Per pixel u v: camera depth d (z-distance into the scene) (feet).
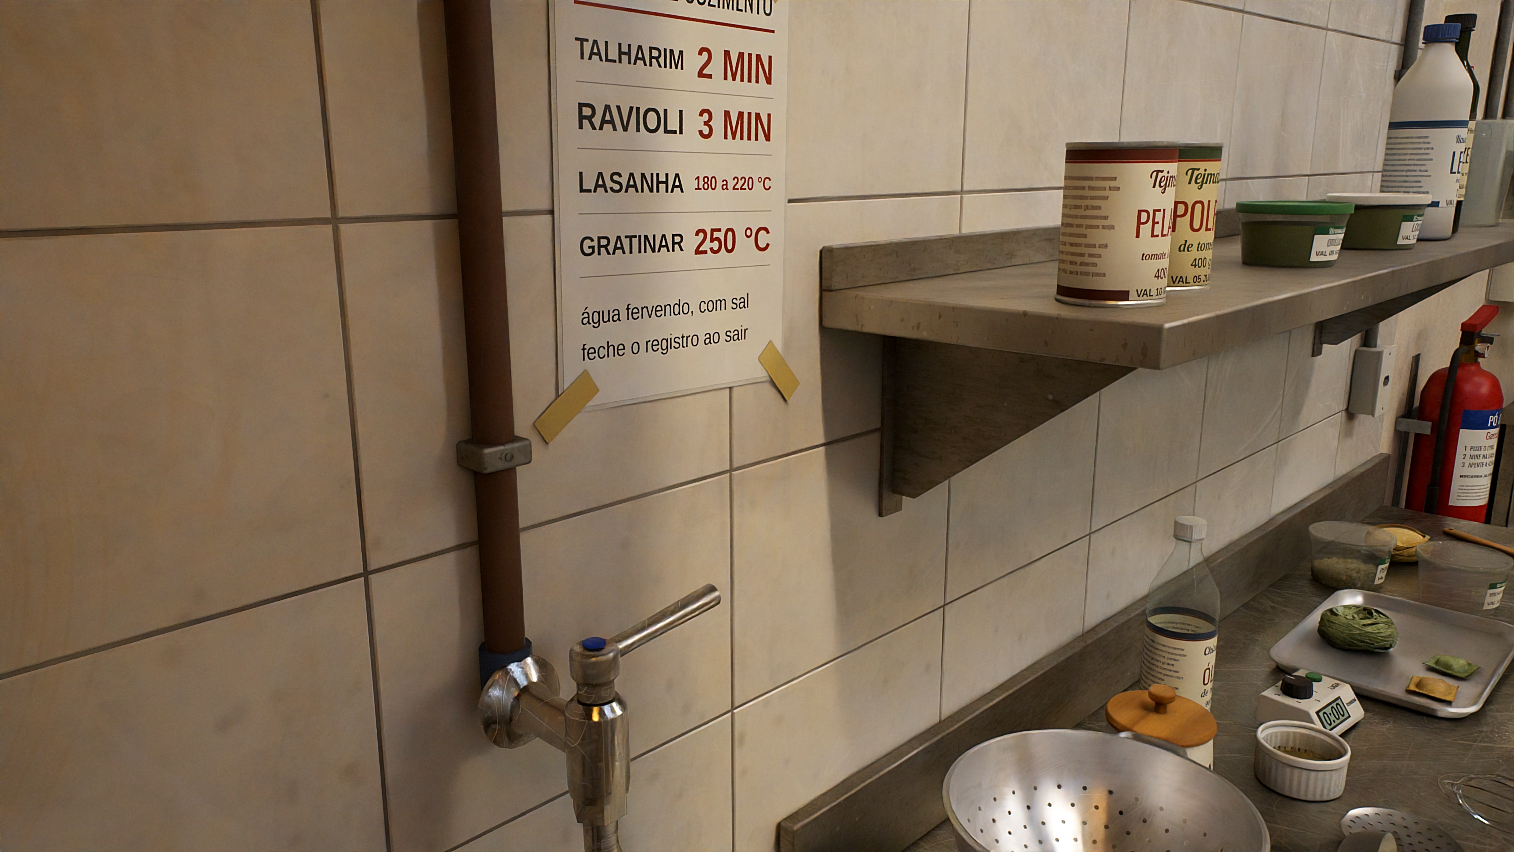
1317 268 3.452
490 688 2.280
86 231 1.724
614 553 2.600
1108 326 2.433
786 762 3.207
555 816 2.601
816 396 3.037
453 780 2.376
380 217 2.059
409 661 2.250
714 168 2.621
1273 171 5.120
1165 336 2.356
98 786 1.865
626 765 2.171
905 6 3.041
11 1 1.608
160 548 1.871
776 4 2.680
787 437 2.978
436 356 2.182
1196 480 5.081
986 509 3.784
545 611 2.480
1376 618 5.079
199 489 1.900
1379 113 6.049
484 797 2.443
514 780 2.496
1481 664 4.930
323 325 2.008
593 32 2.316
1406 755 4.194
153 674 1.897
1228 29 4.528
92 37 1.685
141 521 1.843
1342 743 3.982
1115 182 2.538
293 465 2.011
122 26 1.711
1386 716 4.481
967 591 3.780
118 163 1.735
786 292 2.882
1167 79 4.219
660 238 2.536
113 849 1.899
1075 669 4.313
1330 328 5.869
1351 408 6.499
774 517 2.992
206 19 1.792
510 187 2.240
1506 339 9.444
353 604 2.141
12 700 1.753
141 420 1.817
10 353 1.674
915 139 3.169
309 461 2.031
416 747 2.296
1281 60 4.971
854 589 3.309
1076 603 4.394
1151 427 4.630
